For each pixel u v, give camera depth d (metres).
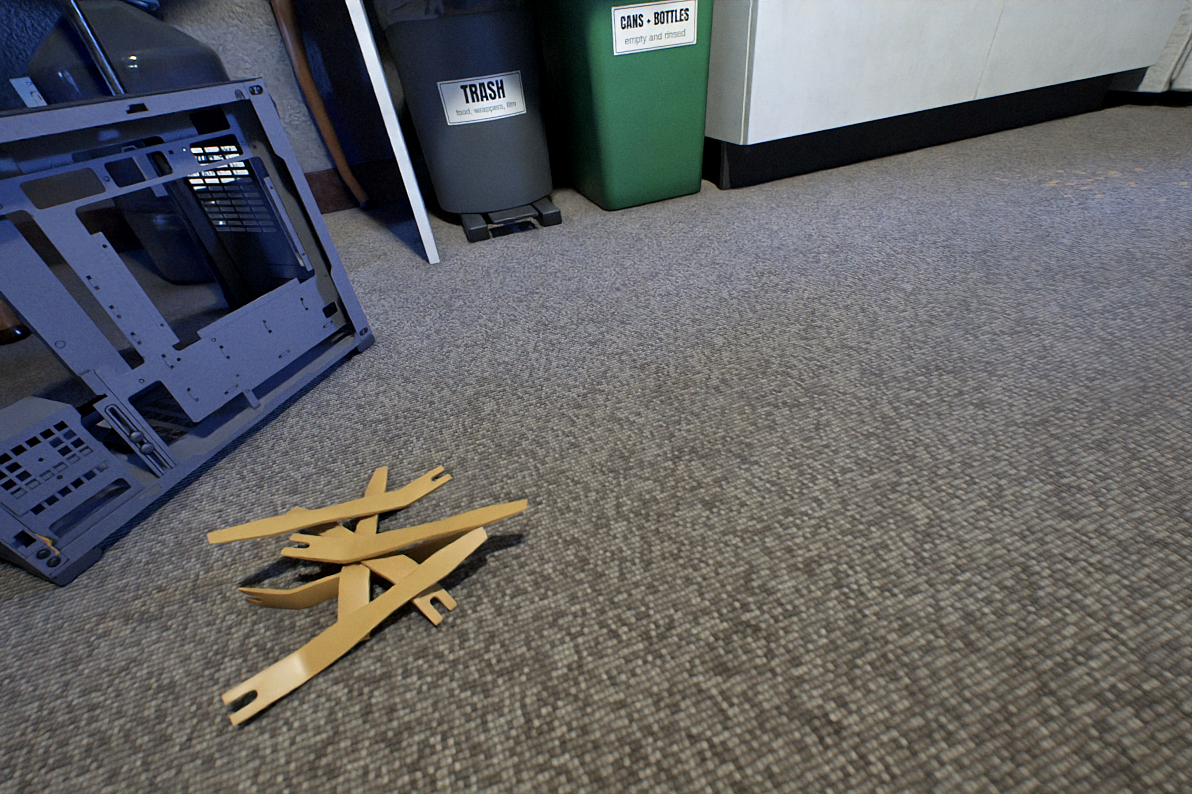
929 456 0.408
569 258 0.846
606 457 0.447
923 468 0.399
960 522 0.355
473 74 0.868
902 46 0.946
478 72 0.868
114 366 0.430
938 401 0.460
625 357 0.577
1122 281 0.597
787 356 0.544
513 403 0.528
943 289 0.627
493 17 0.836
